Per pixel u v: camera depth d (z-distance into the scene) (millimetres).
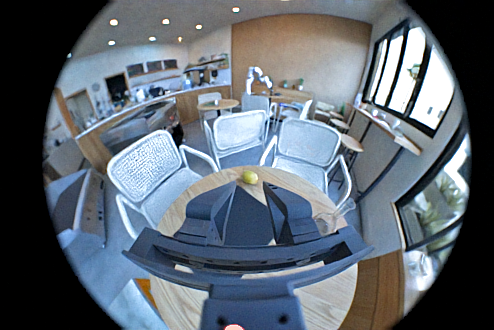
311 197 339
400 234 323
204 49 3000
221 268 52
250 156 1688
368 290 186
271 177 405
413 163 403
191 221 59
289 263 56
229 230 249
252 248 52
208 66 3151
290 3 1054
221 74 3403
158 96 1747
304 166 917
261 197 338
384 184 716
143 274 376
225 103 1356
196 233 52
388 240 408
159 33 1522
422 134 324
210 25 1985
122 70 1571
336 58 1686
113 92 2189
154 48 2109
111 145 536
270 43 2161
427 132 279
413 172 390
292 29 1697
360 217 896
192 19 1451
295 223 63
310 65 2104
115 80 2128
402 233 319
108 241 408
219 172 411
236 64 2959
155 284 106
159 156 616
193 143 1917
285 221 69
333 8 835
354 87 1841
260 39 2180
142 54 1875
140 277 345
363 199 992
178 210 273
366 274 268
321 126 745
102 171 980
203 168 1433
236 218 276
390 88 775
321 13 1124
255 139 1129
